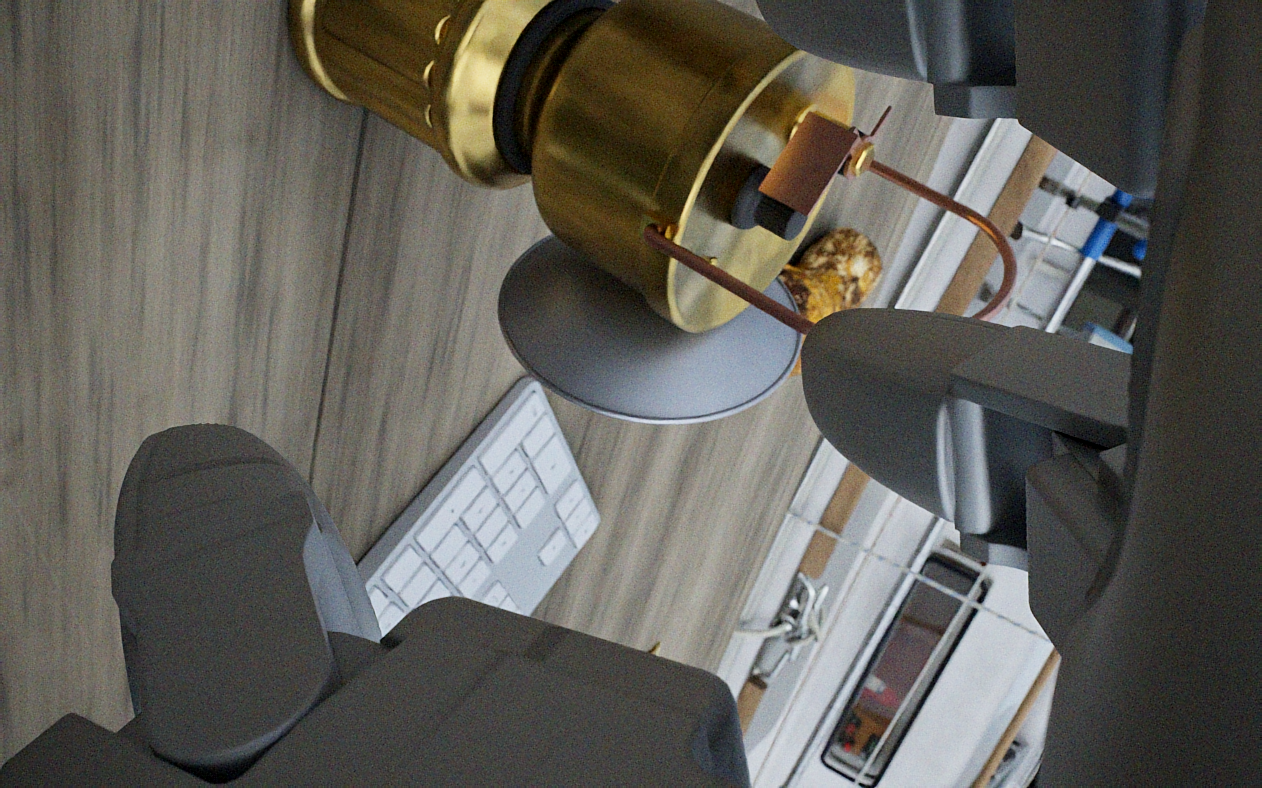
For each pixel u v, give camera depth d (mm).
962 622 3158
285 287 333
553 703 64
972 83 122
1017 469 148
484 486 475
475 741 63
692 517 726
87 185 265
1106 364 136
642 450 606
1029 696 3110
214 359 326
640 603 734
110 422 308
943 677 3245
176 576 81
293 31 284
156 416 320
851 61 132
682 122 230
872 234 717
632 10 244
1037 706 3719
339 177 327
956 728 3291
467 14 254
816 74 244
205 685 71
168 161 279
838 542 2763
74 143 257
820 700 3454
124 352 299
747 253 264
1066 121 99
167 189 283
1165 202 52
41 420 289
